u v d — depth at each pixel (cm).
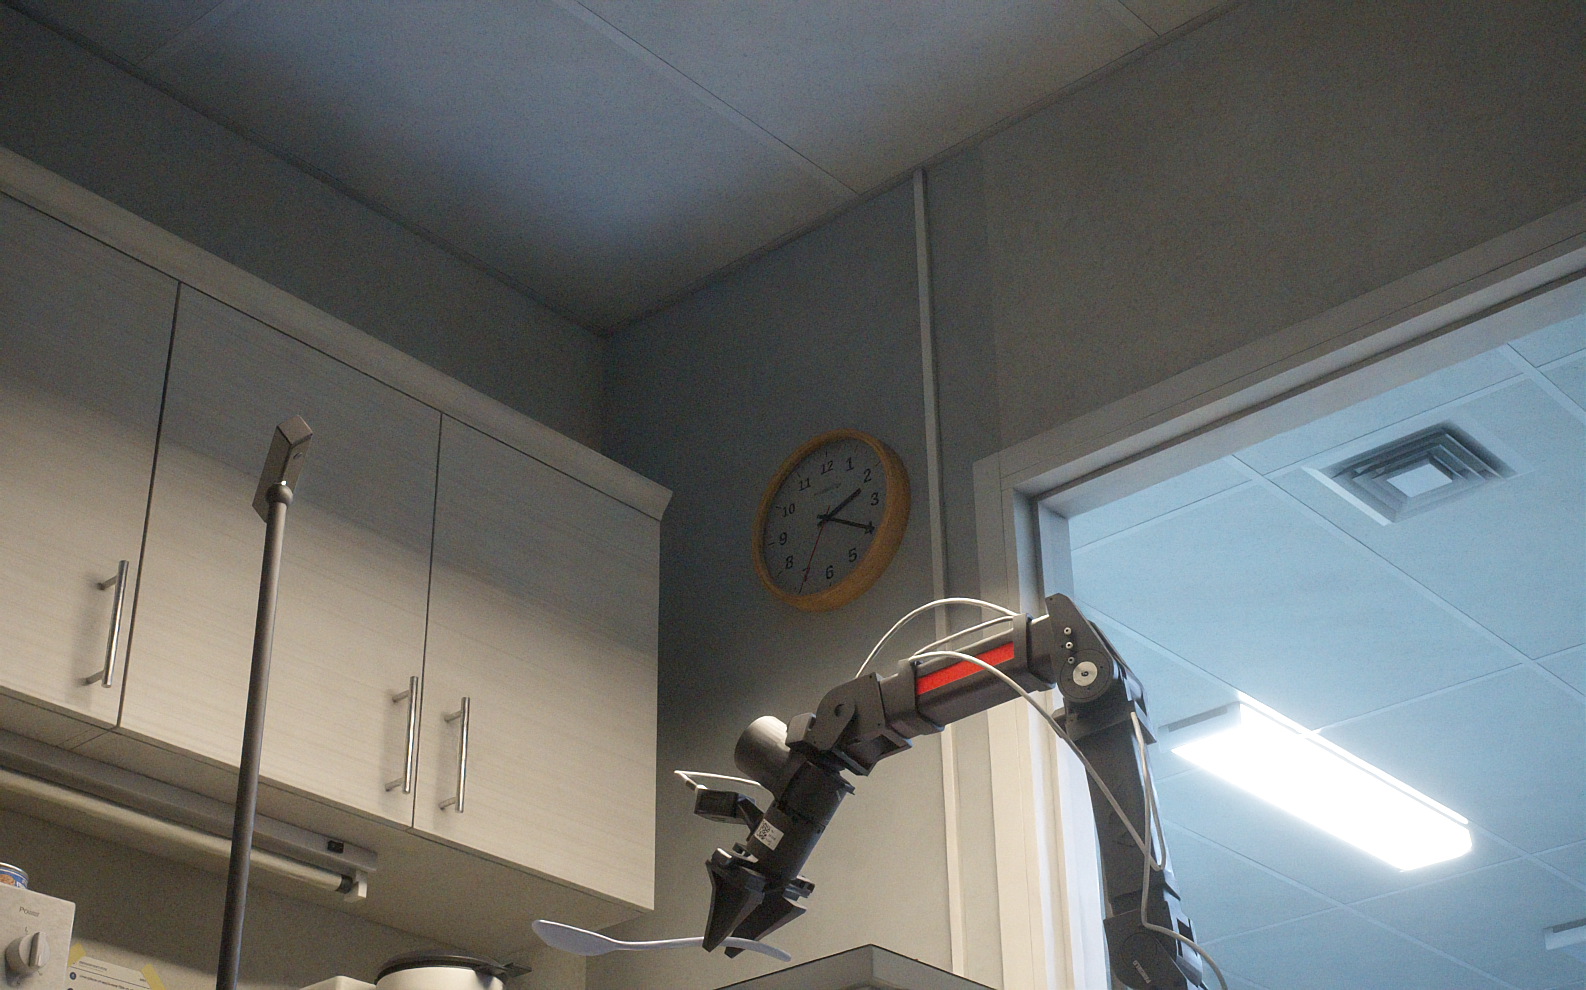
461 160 392.4
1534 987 796.6
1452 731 607.5
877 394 384.7
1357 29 345.4
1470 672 576.5
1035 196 377.4
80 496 294.1
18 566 283.5
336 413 333.0
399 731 321.4
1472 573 530.7
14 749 286.3
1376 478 486.9
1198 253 349.7
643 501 377.7
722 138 388.8
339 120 382.6
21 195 303.1
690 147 390.7
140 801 300.1
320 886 319.0
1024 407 361.6
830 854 353.8
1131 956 199.2
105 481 297.9
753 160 394.1
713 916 224.5
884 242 397.5
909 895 340.6
